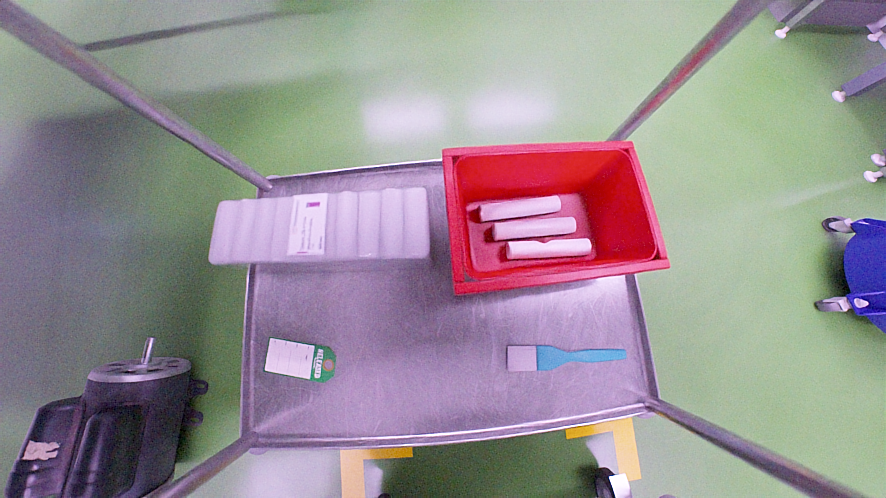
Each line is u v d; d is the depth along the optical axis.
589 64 0.803
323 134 0.726
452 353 0.419
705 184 0.686
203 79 0.798
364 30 0.845
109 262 0.623
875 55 0.859
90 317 0.582
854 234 0.644
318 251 0.316
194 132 0.320
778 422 0.516
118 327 0.576
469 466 0.506
